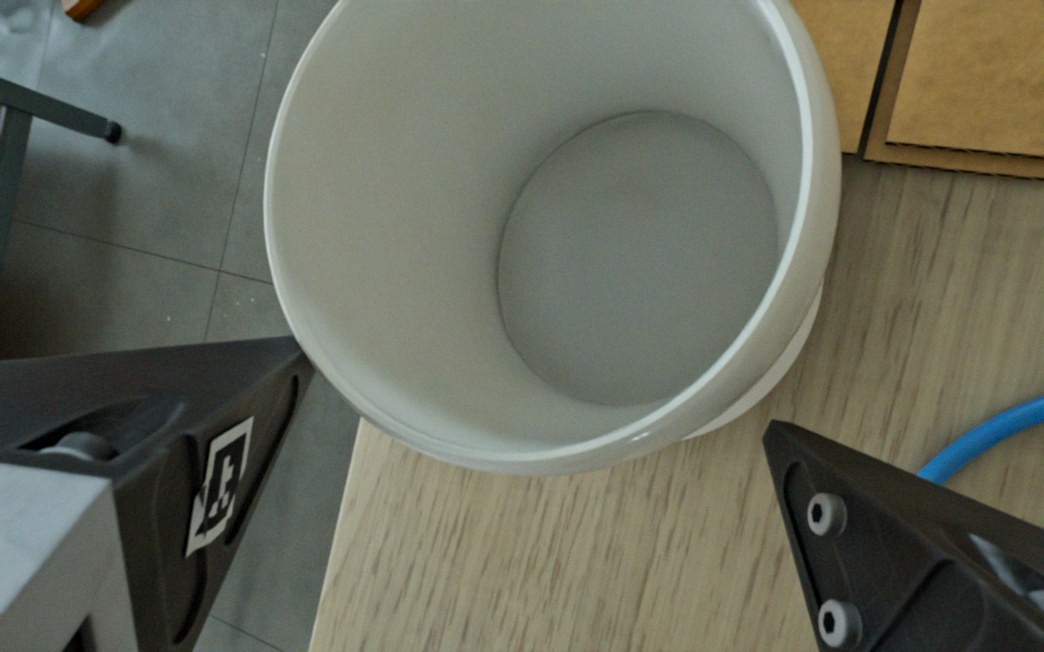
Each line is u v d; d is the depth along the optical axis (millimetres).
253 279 1224
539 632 206
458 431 113
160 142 1328
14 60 1498
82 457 60
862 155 180
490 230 170
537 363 189
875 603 87
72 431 67
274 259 110
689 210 186
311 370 116
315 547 1143
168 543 70
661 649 192
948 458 164
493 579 212
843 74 176
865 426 176
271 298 1207
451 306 151
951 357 170
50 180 1438
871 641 87
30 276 1444
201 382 85
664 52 131
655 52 133
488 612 212
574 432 125
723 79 127
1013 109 162
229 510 87
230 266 1246
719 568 188
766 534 184
